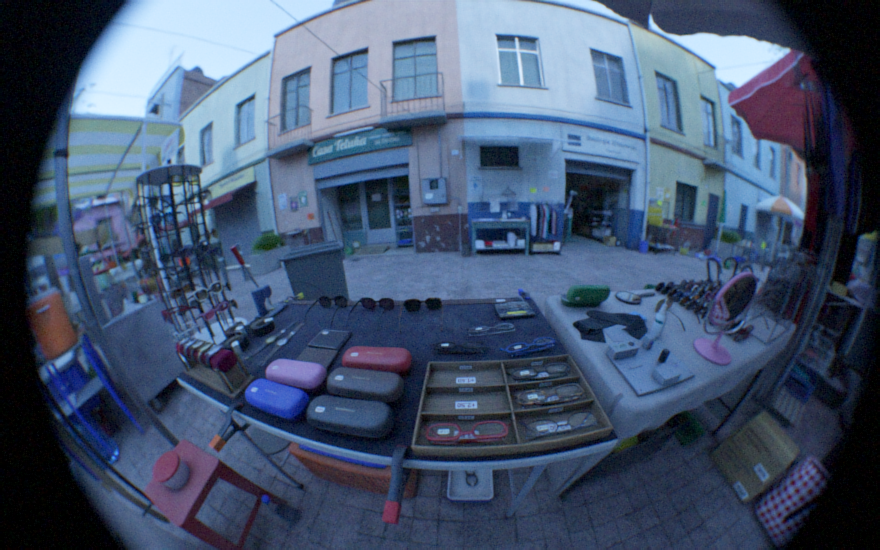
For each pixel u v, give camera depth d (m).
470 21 3.045
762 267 2.531
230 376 0.317
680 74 2.746
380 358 0.434
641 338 0.473
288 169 4.413
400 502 0.208
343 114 3.969
